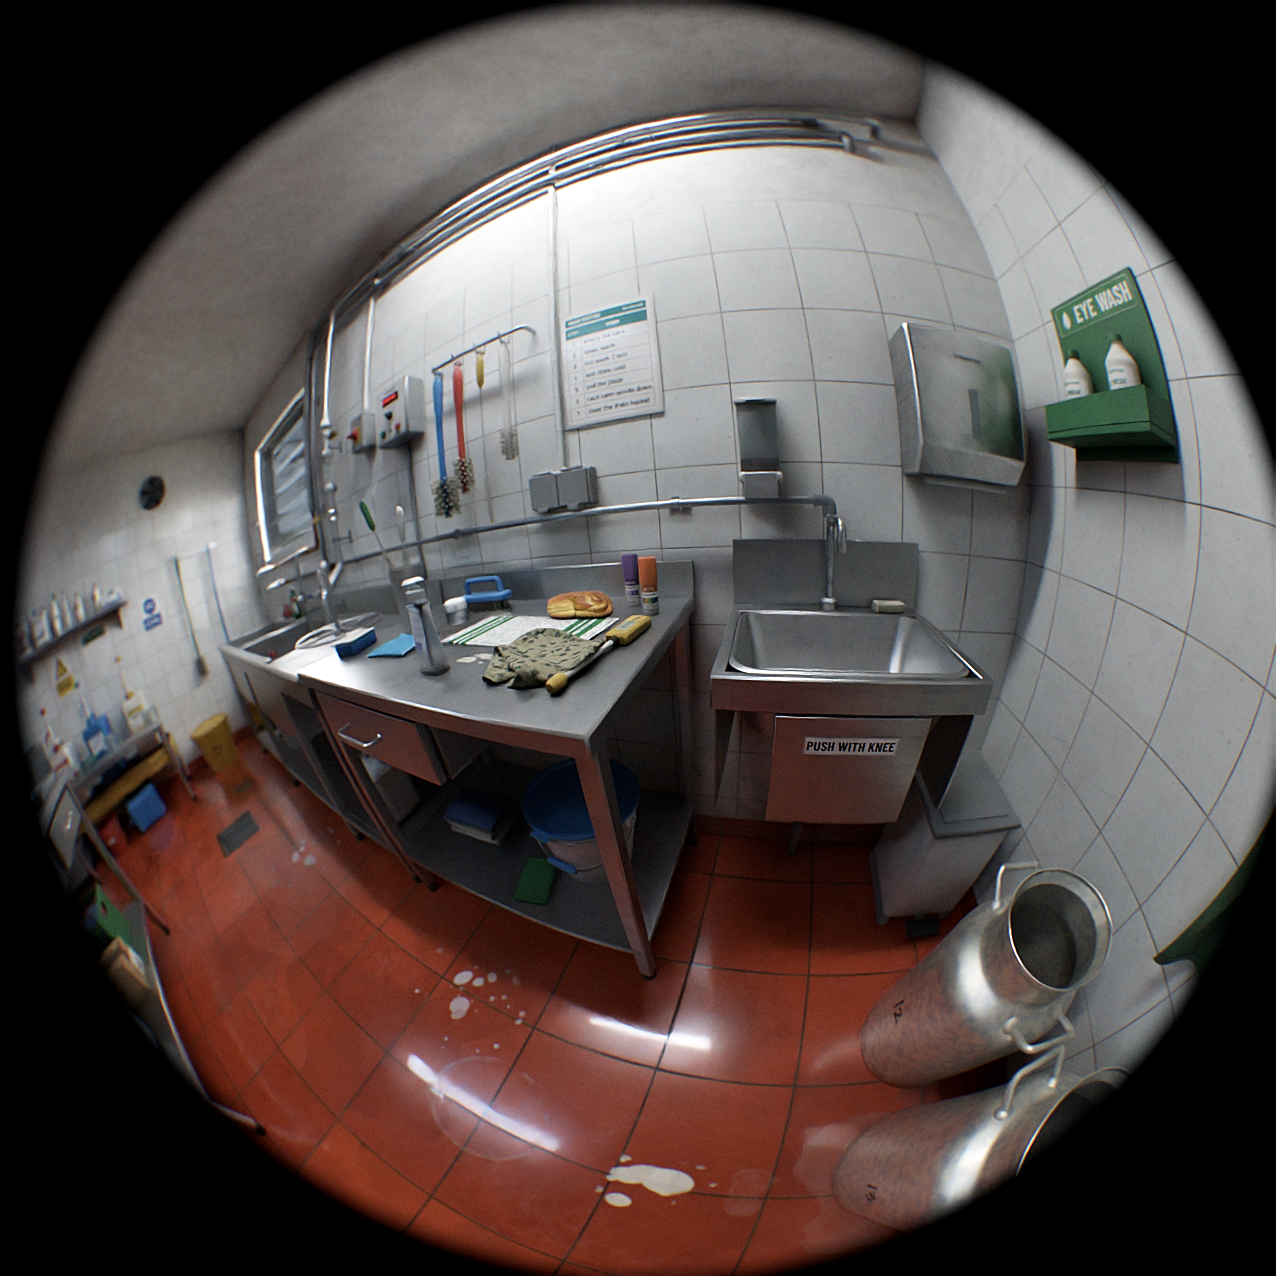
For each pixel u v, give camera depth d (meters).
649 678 1.061
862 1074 0.344
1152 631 0.215
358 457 1.104
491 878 0.836
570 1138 0.266
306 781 1.216
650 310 0.683
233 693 1.673
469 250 0.679
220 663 1.560
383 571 1.260
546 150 0.437
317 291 0.693
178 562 1.099
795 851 1.081
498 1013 0.588
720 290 0.623
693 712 1.061
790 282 0.568
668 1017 0.609
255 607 1.897
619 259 0.636
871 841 1.053
